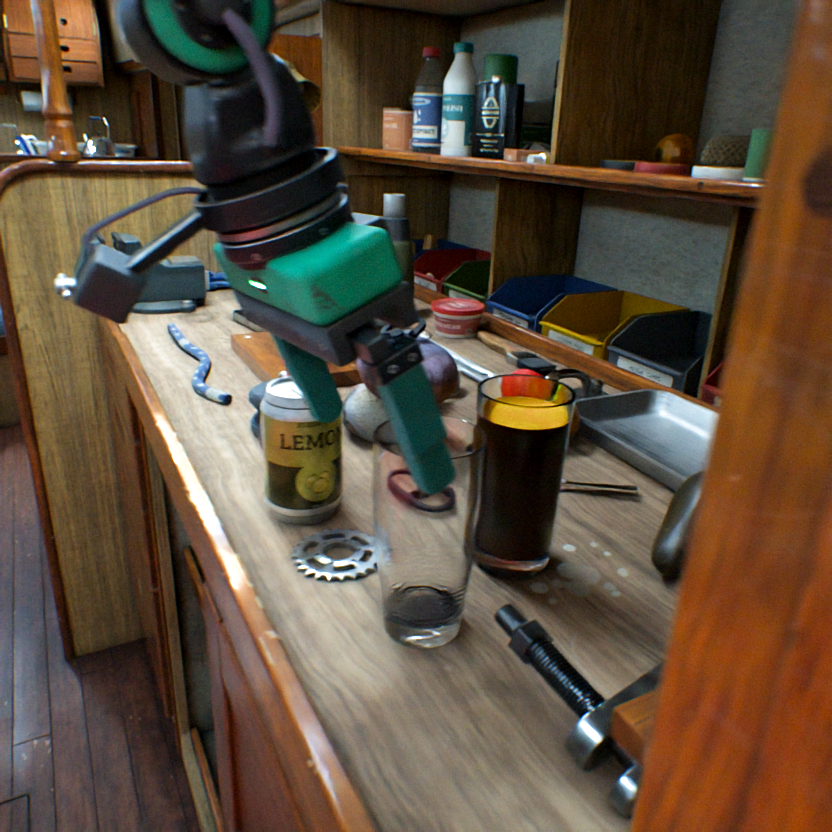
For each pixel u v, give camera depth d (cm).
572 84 92.3
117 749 141.4
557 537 58.4
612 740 35.8
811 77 9.6
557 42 130.2
